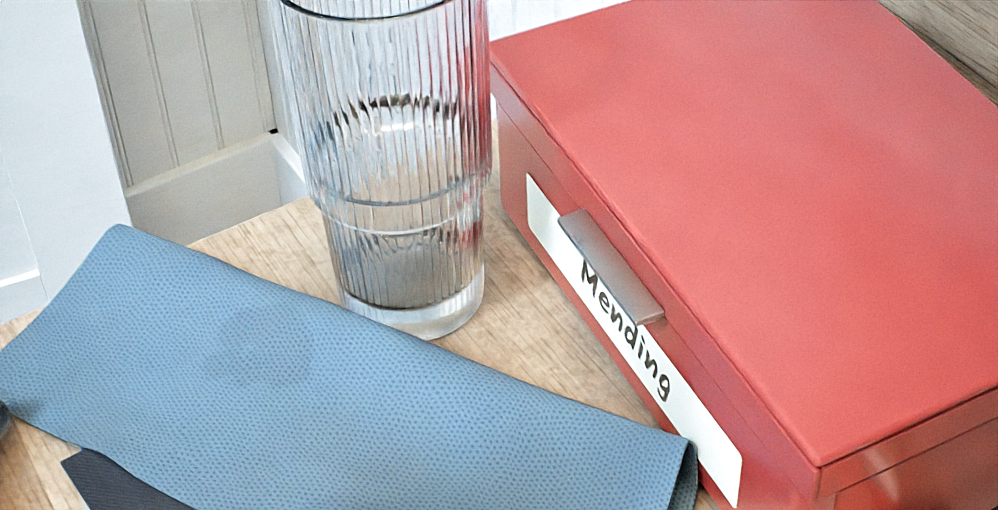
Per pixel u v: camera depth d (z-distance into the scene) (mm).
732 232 526
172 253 634
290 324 600
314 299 609
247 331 604
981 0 703
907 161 551
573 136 567
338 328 594
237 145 1949
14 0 1427
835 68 593
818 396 470
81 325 620
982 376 473
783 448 470
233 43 1857
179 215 1949
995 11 697
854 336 488
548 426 563
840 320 494
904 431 465
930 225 525
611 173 551
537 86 590
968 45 725
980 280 504
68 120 1539
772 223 529
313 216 669
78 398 591
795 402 469
